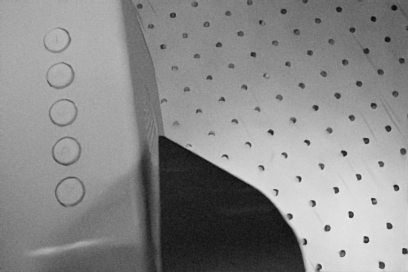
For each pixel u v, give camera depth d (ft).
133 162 0.383
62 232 0.369
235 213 0.231
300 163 1.379
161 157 0.352
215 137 1.398
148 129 0.506
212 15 1.488
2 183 0.380
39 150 0.387
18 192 0.378
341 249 1.323
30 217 0.373
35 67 0.406
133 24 0.512
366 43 1.463
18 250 0.366
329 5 1.493
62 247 0.366
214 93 1.429
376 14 1.485
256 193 0.258
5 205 0.376
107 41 0.410
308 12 1.488
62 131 0.390
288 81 1.437
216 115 1.413
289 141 1.394
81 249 0.366
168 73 1.445
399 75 1.439
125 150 0.385
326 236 1.331
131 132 0.391
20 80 0.403
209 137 1.398
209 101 1.424
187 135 1.400
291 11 1.489
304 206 1.351
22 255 0.365
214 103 1.422
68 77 0.399
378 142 1.392
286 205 1.352
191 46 1.464
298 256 0.195
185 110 1.418
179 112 1.416
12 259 0.365
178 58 1.456
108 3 0.420
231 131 1.402
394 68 1.444
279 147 1.390
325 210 1.348
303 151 1.387
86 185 0.378
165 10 1.493
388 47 1.460
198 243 0.201
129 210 0.372
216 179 0.288
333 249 1.323
